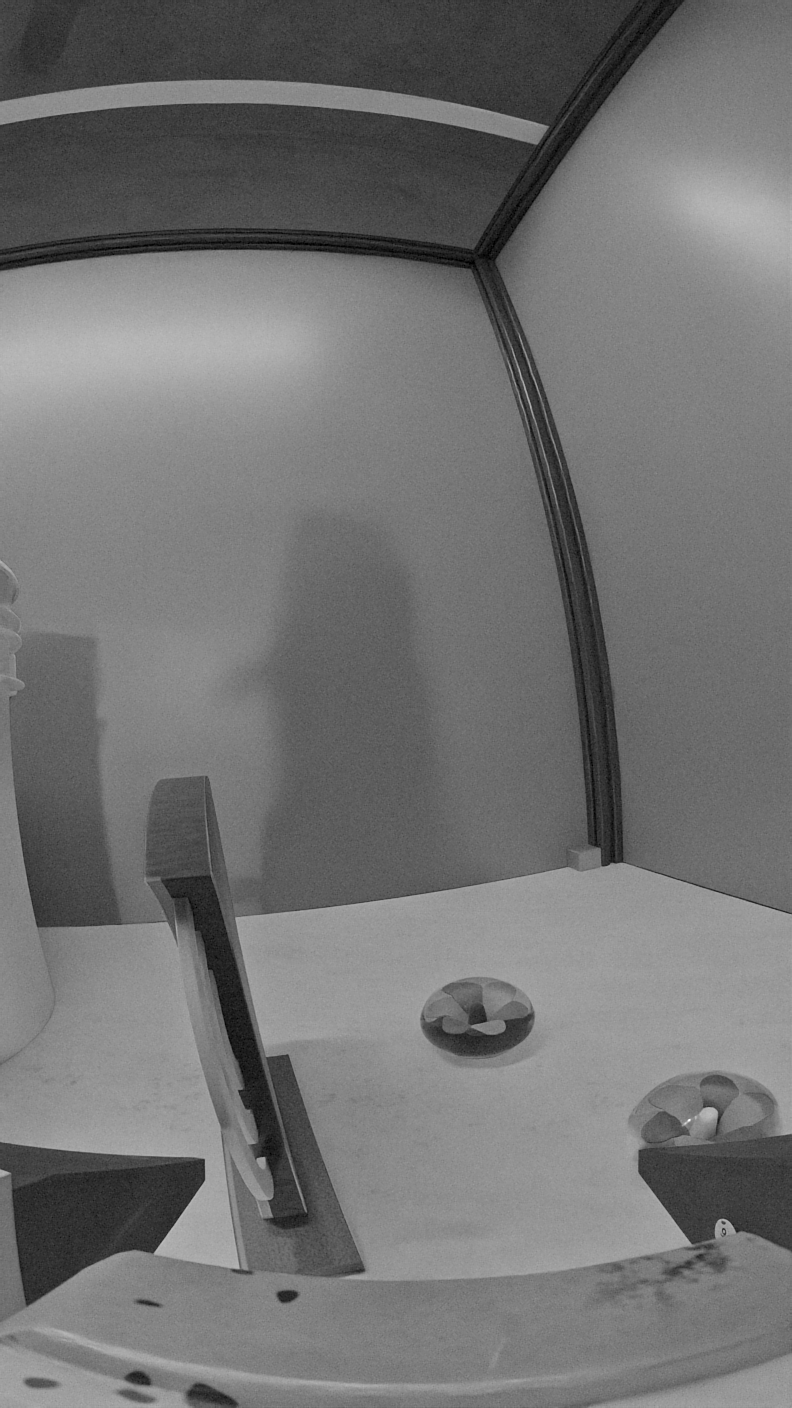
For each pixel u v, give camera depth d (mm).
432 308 605
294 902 532
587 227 401
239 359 544
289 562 547
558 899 493
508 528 603
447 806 571
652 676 519
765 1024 217
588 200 375
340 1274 99
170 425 524
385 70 776
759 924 347
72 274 495
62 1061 237
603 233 384
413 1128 189
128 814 502
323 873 540
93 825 493
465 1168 157
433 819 567
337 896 541
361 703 556
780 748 369
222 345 540
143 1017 303
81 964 387
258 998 337
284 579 545
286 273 562
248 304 548
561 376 555
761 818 390
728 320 306
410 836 561
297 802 538
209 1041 102
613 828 584
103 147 955
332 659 552
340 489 562
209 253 539
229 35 529
